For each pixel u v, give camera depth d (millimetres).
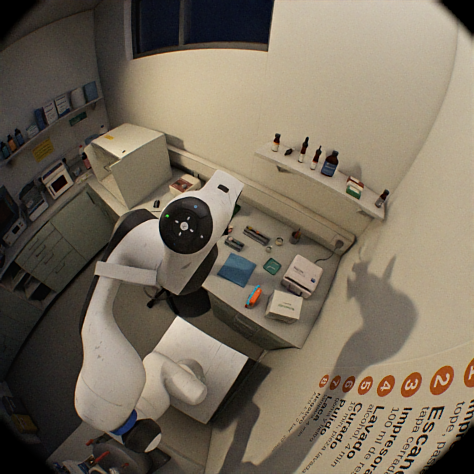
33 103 697
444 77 185
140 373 210
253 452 300
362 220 819
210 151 1133
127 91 1132
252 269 957
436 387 77
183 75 813
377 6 154
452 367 73
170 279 266
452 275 169
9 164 710
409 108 377
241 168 1086
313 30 378
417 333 193
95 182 1315
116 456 202
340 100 536
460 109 163
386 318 319
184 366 615
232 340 1502
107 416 136
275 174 975
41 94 721
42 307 1222
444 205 252
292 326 795
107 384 161
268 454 244
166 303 1653
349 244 904
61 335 1212
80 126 1341
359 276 625
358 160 654
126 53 833
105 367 174
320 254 1044
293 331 780
